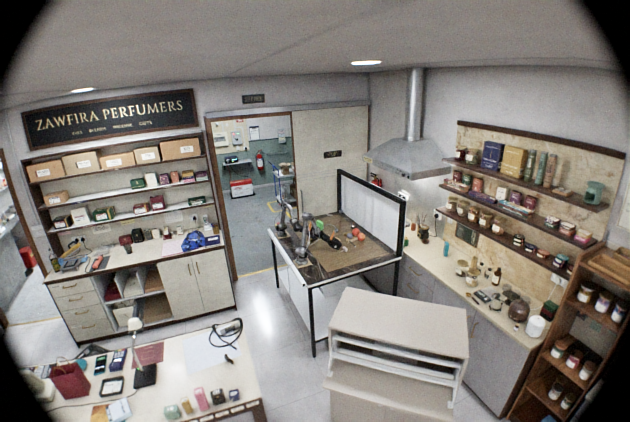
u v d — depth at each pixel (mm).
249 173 7348
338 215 3681
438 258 2673
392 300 1936
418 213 3271
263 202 6615
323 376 2588
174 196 3287
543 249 1926
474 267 2491
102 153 2855
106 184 2969
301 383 2530
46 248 2938
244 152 7122
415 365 1853
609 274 1302
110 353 1753
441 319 1749
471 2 416
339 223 3471
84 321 2775
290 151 7546
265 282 3914
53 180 2582
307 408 2308
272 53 1098
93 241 3104
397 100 3253
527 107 1914
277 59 1362
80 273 2642
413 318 1774
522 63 1720
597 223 1594
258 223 5611
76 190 2868
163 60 1006
